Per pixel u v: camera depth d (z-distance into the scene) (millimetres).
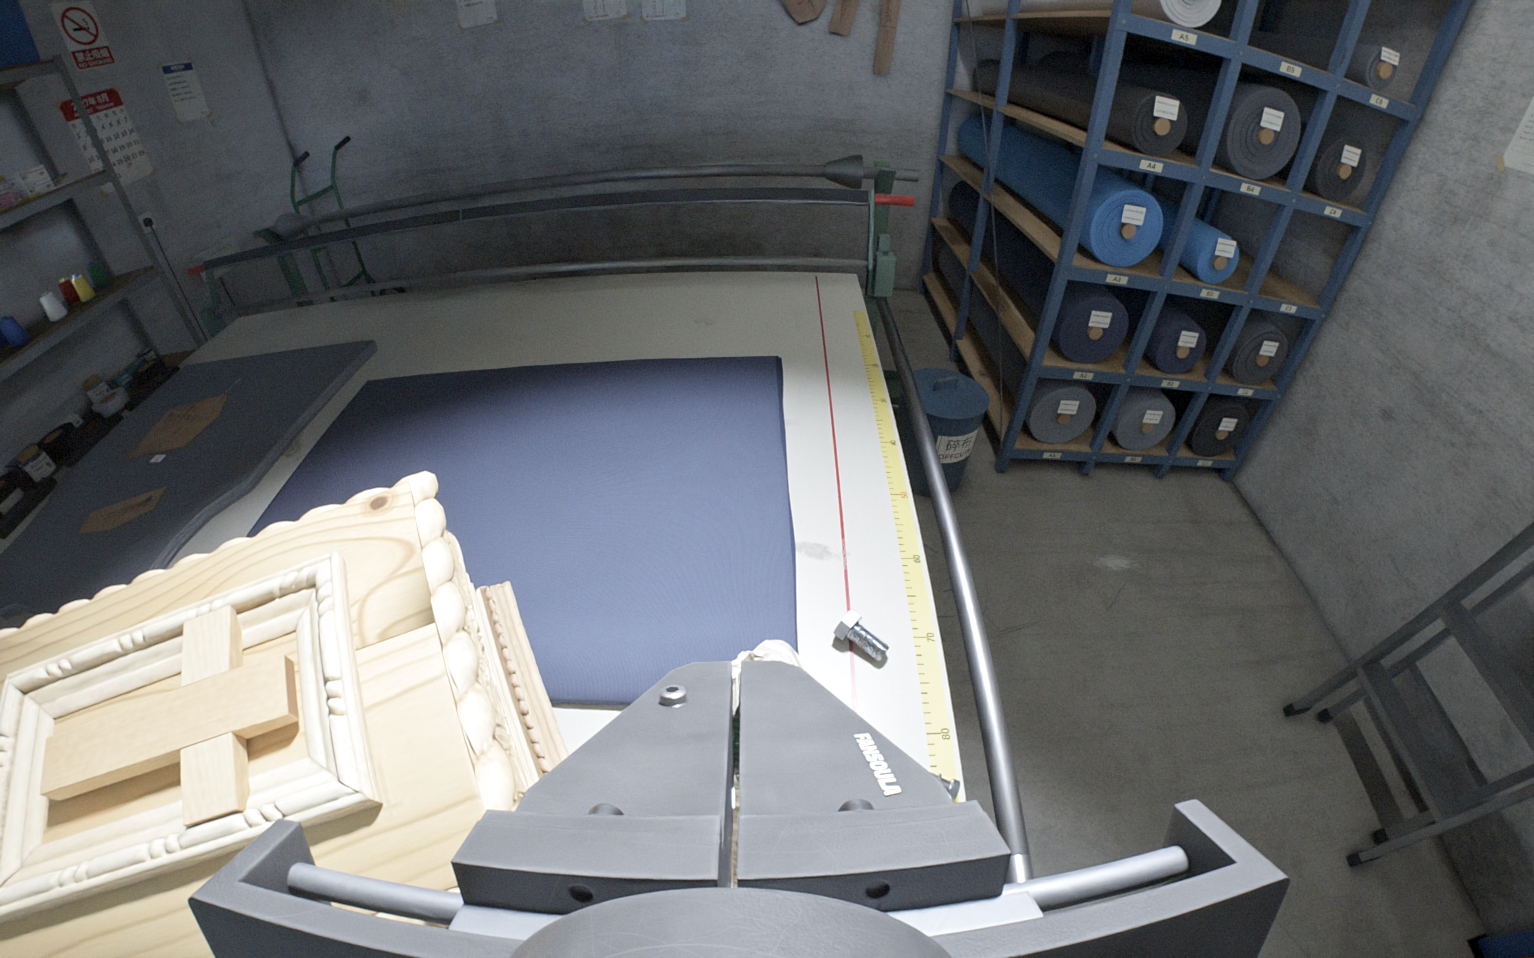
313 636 239
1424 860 834
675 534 624
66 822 161
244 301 2410
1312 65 1045
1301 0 1169
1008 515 1807
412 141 2558
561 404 815
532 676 423
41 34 1073
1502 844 702
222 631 222
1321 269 1372
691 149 2635
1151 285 1406
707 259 1106
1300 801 1023
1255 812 1030
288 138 2466
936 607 1555
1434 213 932
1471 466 907
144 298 1804
